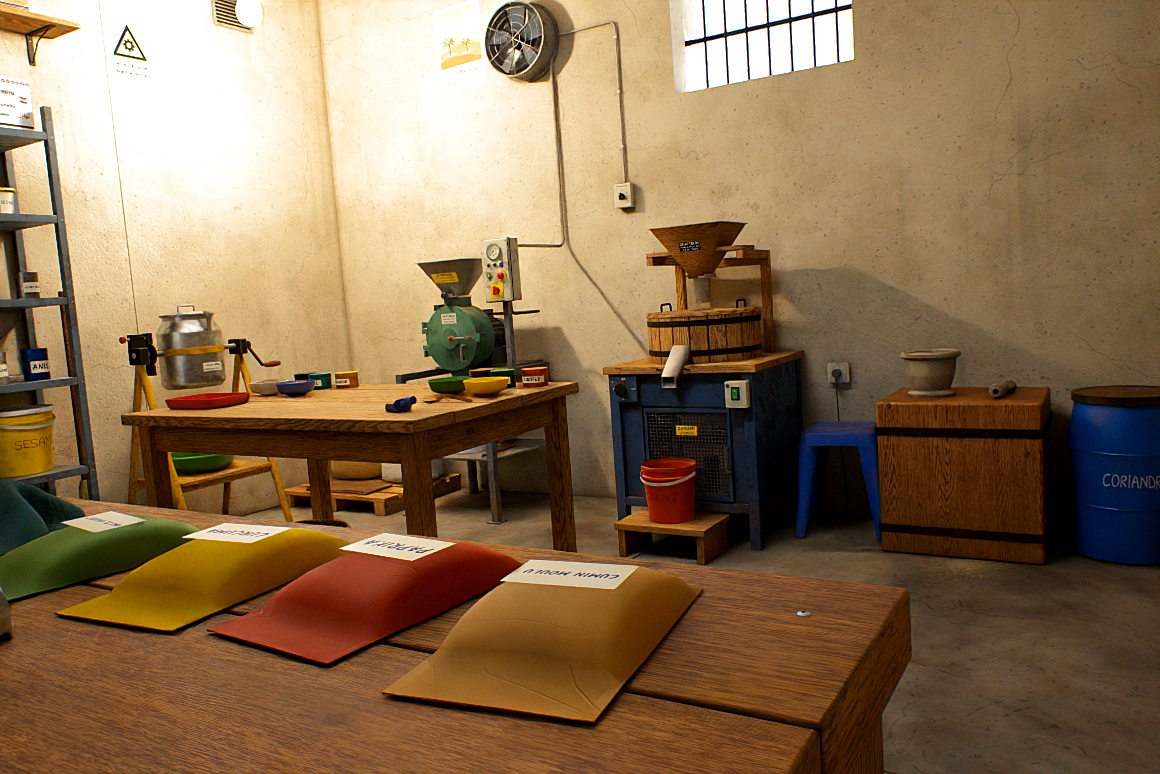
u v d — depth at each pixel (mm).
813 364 3844
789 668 386
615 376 3642
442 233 4815
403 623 463
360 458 2096
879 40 3549
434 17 4669
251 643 456
